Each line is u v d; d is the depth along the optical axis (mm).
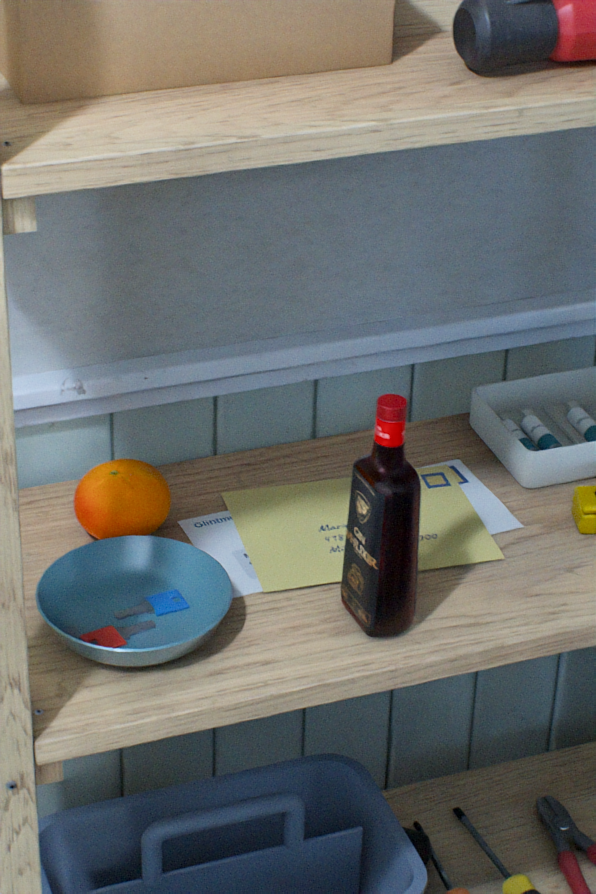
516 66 1190
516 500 1509
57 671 1315
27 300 1486
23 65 1104
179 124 1098
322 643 1349
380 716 1842
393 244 1577
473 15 1147
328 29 1159
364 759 1863
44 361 1518
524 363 1688
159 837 1517
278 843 1683
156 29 1121
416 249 1587
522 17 1150
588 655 1899
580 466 1526
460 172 1564
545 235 1625
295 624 1367
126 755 1756
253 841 1673
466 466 1549
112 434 1579
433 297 1617
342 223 1549
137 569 1400
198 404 1590
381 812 1614
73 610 1366
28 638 1345
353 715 1829
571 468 1523
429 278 1606
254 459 1550
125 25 1113
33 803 1277
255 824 1667
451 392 1675
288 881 1601
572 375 1616
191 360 1545
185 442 1605
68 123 1095
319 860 1602
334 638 1354
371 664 1331
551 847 1756
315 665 1328
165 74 1137
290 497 1499
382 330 1596
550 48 1167
